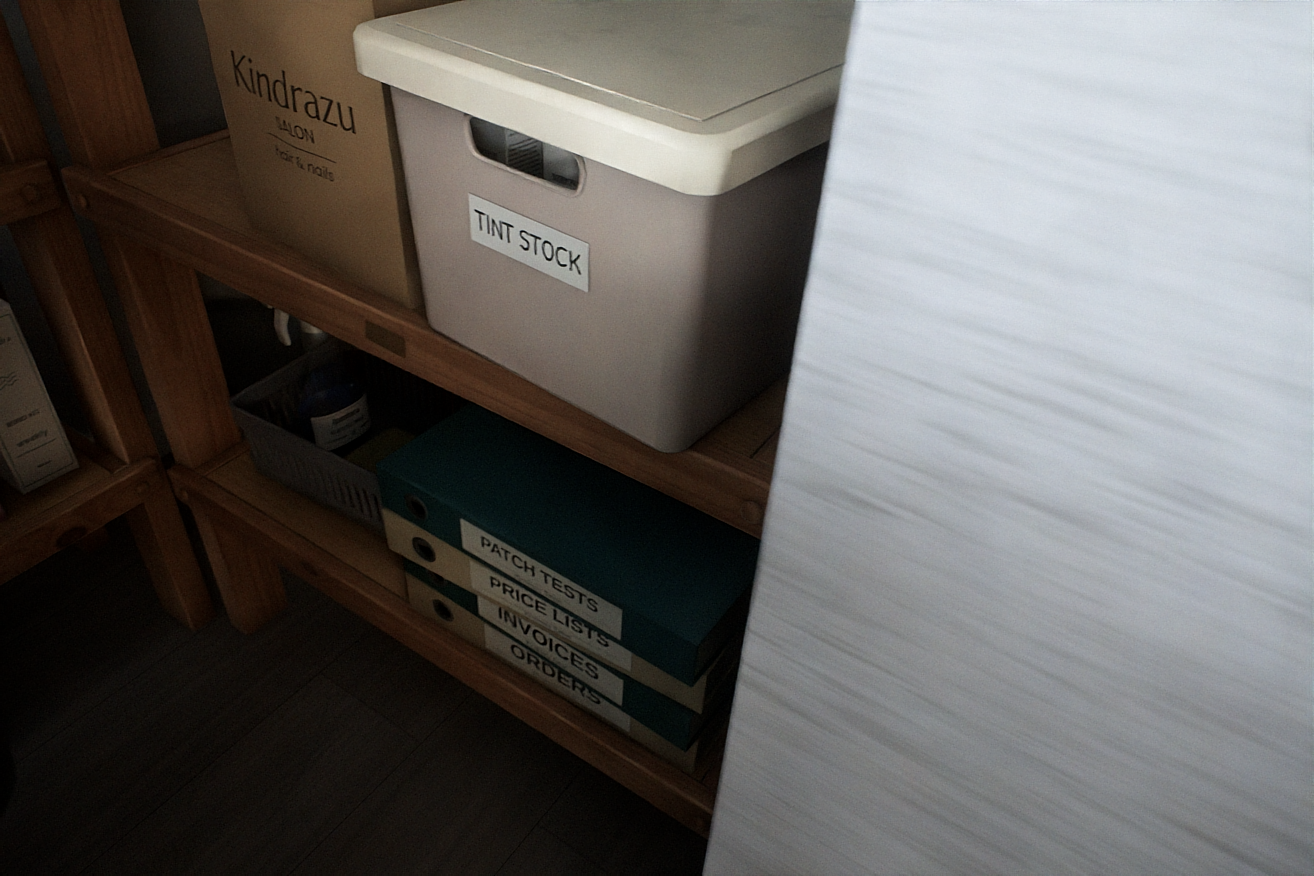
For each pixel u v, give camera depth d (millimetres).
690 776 788
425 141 551
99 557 1338
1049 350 243
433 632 891
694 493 578
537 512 751
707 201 450
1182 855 303
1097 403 243
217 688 1174
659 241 471
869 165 245
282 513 1011
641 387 536
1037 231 229
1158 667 272
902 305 260
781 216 518
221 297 1538
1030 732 313
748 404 607
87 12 785
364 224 660
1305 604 238
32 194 840
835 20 587
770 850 443
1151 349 228
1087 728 298
